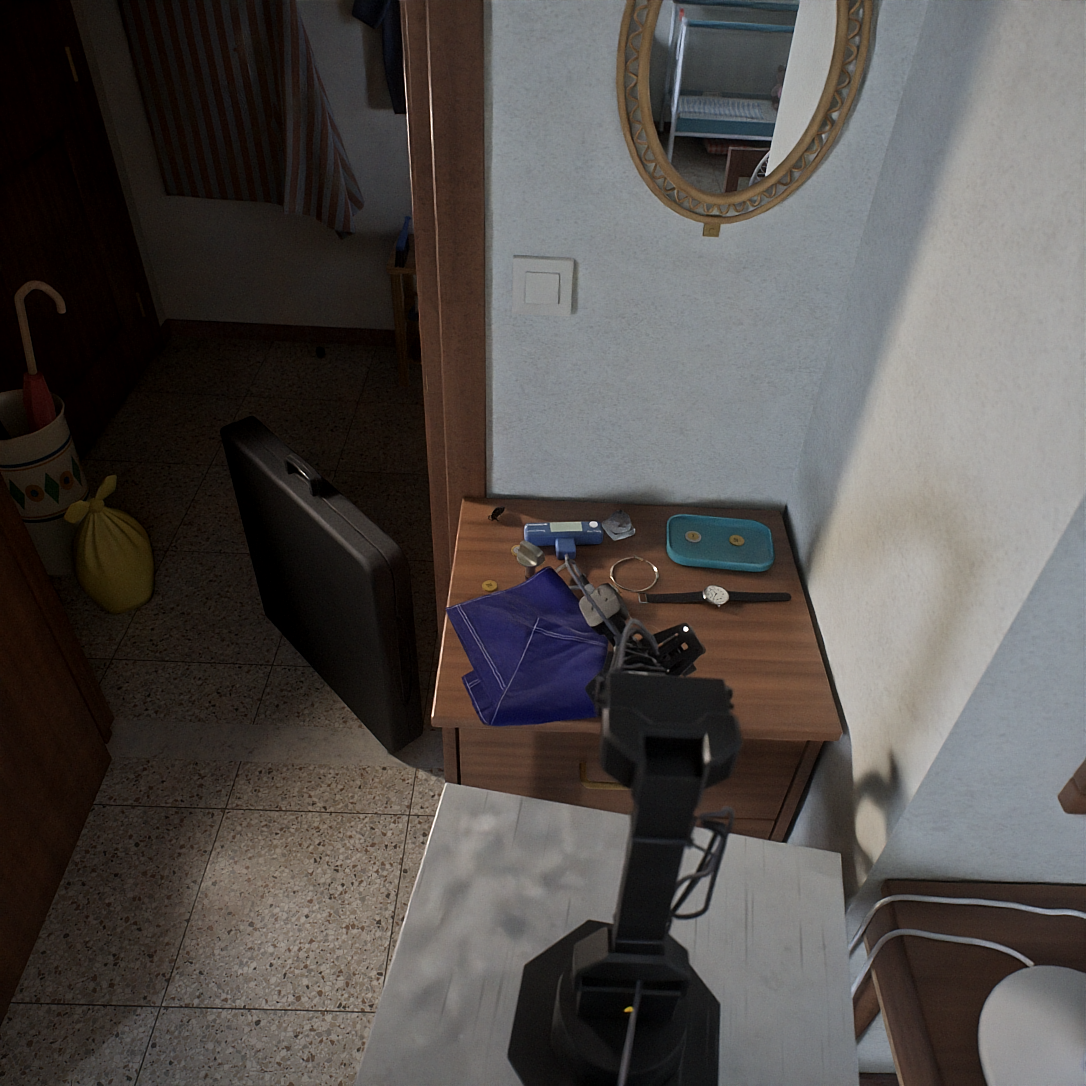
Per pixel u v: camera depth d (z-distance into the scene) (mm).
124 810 1893
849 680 1160
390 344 3408
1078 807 921
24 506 2224
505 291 1241
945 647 896
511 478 1460
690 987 901
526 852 1013
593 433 1399
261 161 2862
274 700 2130
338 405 3094
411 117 1120
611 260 1210
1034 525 745
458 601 1286
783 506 1496
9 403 2243
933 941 1014
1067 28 728
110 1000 1609
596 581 1332
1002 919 1038
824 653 1264
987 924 1033
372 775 1988
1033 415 754
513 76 1058
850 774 1142
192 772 1970
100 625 2279
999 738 886
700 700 642
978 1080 908
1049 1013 934
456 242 1179
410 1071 839
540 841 1024
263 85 2711
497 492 1480
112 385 2948
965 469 870
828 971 929
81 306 2730
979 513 839
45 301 2532
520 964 918
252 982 1644
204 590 2392
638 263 1212
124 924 1712
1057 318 725
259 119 2777
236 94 2729
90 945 1679
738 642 1253
